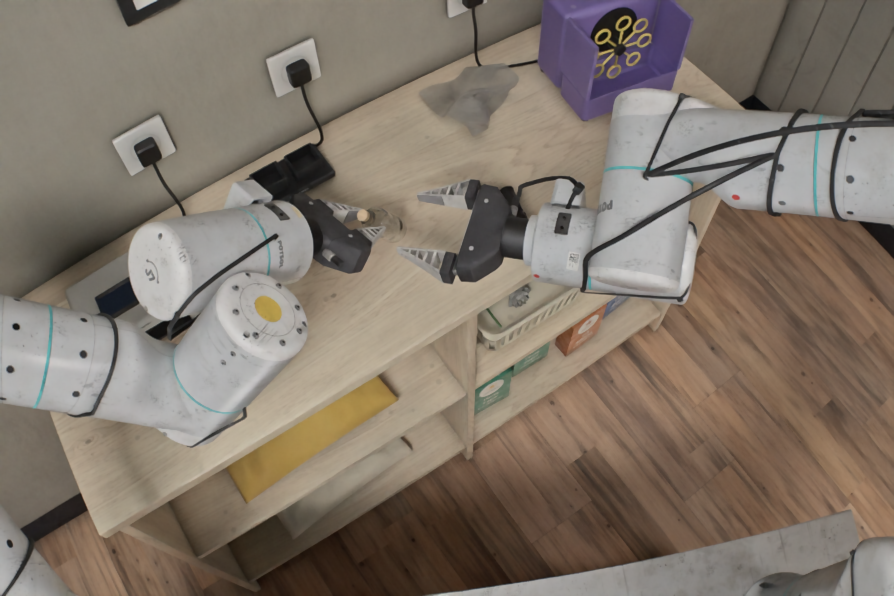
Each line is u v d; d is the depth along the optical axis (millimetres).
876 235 2155
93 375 626
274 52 1078
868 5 1724
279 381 1024
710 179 700
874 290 2068
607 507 1767
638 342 1995
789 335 1996
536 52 1355
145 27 897
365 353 1045
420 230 1149
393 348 1048
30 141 906
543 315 1508
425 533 1742
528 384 1821
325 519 1653
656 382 1934
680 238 731
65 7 793
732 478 1792
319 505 1599
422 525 1753
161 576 1674
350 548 1723
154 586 1660
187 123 1077
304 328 703
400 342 1053
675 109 713
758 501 1757
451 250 1130
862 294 2061
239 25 997
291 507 1593
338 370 1032
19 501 1532
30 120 881
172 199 1179
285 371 1031
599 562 1697
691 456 1827
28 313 598
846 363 1946
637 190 723
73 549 1697
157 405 688
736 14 1847
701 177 716
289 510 1590
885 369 1932
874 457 1799
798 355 1964
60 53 838
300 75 1100
